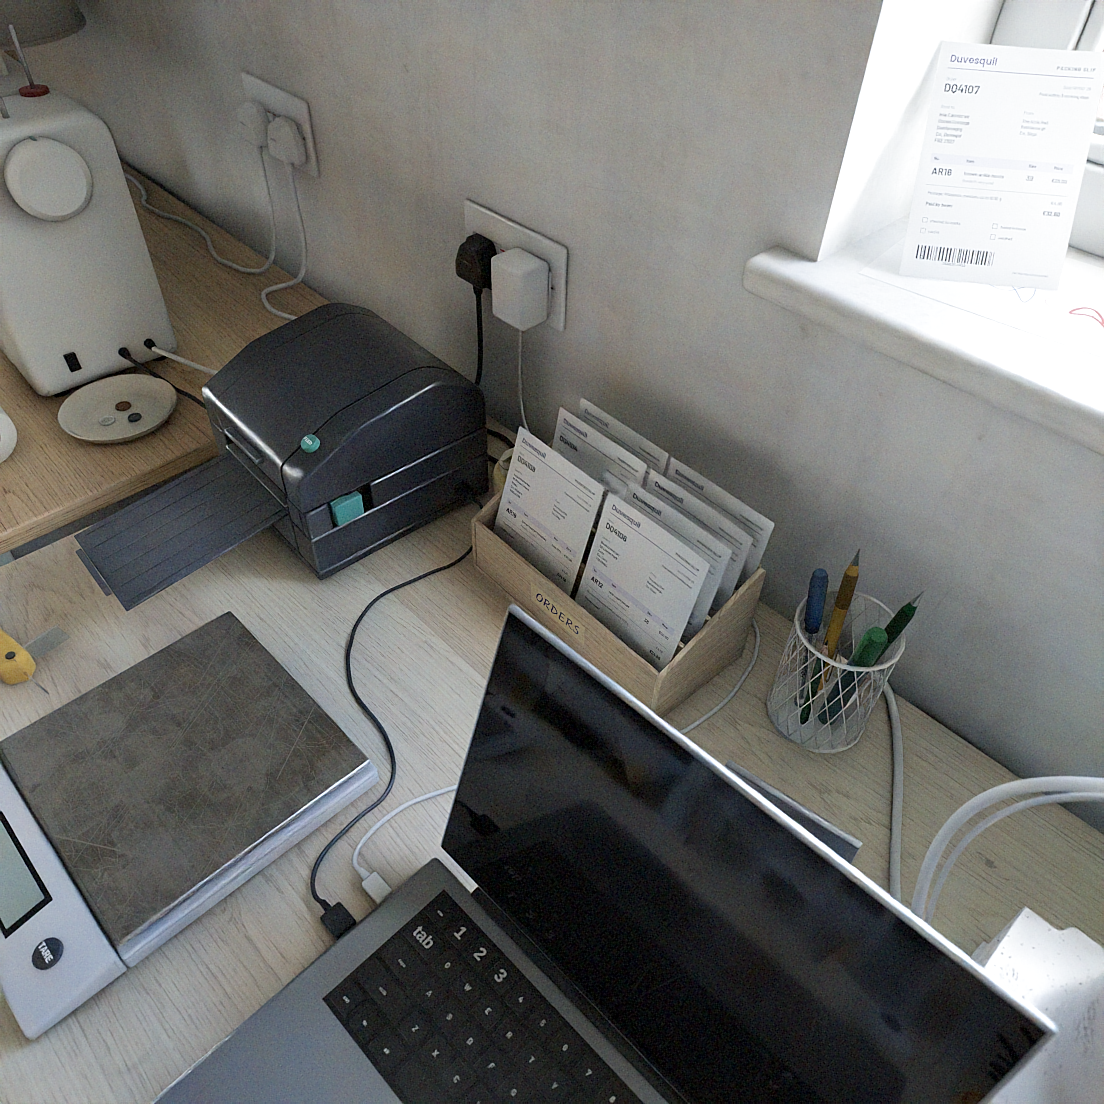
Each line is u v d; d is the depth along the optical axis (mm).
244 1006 549
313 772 630
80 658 741
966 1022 369
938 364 546
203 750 641
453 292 967
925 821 649
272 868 613
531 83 733
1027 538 596
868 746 695
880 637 599
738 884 434
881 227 656
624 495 733
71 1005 533
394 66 856
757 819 417
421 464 806
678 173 666
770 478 747
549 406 936
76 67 1481
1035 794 667
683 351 751
